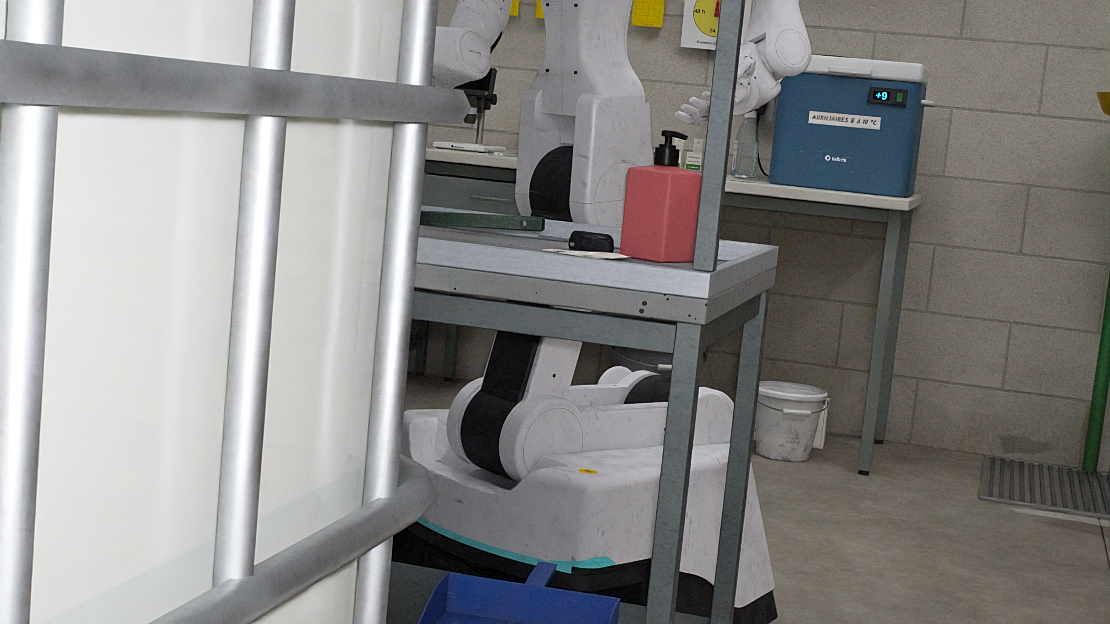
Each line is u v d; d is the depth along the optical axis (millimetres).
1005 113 4867
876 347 4474
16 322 435
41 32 427
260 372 579
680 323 1850
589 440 2696
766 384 4750
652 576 1887
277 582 598
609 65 2644
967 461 4864
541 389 2657
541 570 2336
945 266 4958
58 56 422
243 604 571
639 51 5157
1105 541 4013
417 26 696
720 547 2387
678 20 5113
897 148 4515
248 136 567
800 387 4758
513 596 2273
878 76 4512
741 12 1808
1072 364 4882
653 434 2787
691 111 2415
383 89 638
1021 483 4566
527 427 2606
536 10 5199
